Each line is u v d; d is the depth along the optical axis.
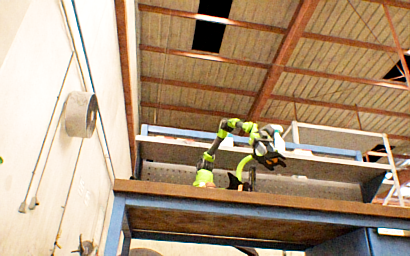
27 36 2.672
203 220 1.541
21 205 2.914
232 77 11.649
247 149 1.861
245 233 1.749
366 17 9.354
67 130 3.817
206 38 10.115
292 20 9.257
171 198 1.249
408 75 6.402
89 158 5.421
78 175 4.836
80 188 5.034
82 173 5.065
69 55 3.783
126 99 8.638
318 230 1.618
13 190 2.750
